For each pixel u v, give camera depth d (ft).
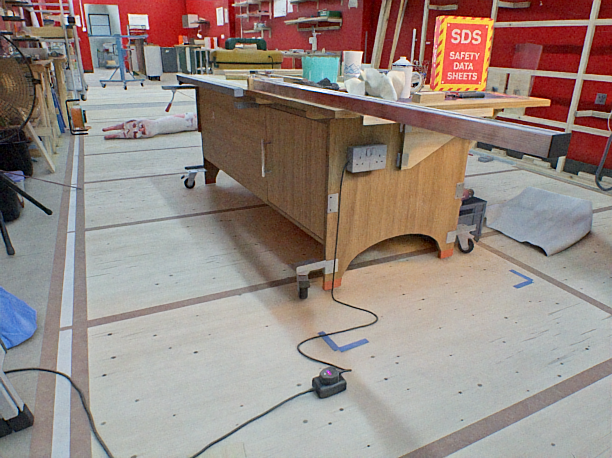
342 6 20.267
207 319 5.061
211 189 9.602
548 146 2.499
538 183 10.602
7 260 6.305
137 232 7.343
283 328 4.933
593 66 10.581
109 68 57.119
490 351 4.617
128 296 5.479
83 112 15.203
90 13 58.563
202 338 4.730
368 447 3.472
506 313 5.295
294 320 5.082
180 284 5.784
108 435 3.513
